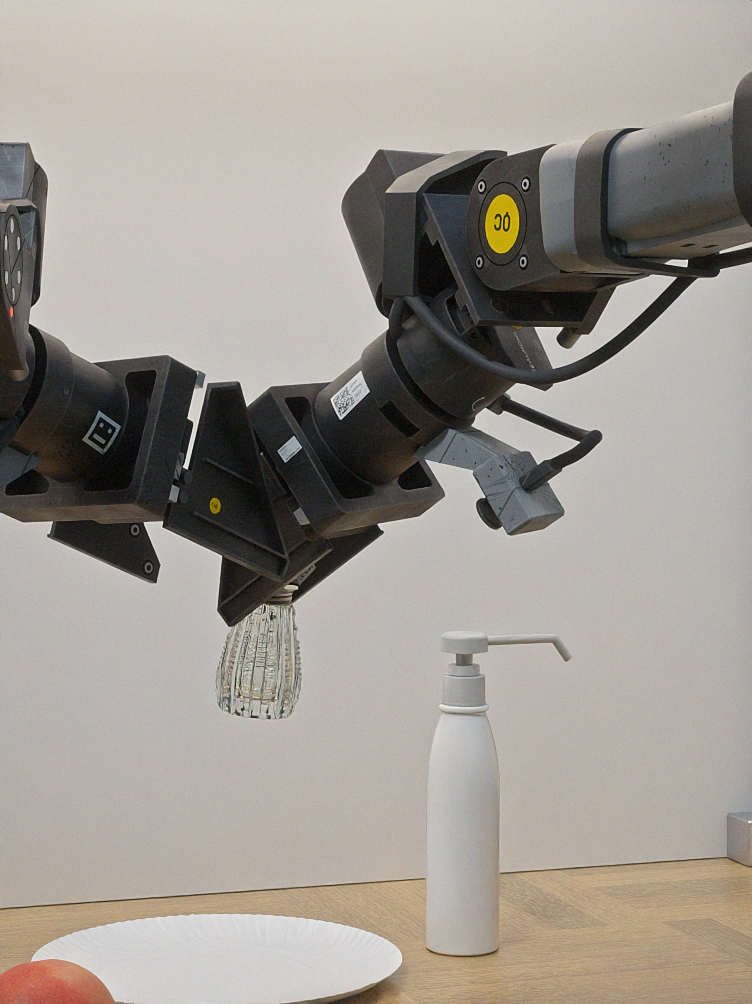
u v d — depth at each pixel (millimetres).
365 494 1109
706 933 1552
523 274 1011
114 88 1610
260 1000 1377
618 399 1749
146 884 1647
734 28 1765
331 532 1107
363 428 1088
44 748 1618
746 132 871
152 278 1626
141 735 1640
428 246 1072
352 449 1094
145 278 1624
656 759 1775
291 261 1659
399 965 1417
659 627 1770
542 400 1729
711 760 1791
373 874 1703
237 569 1141
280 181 1653
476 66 1698
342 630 1686
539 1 1712
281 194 1654
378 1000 1380
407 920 1585
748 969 1457
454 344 1049
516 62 1708
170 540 1640
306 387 1114
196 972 1442
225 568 1139
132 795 1640
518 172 1012
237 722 1663
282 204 1655
